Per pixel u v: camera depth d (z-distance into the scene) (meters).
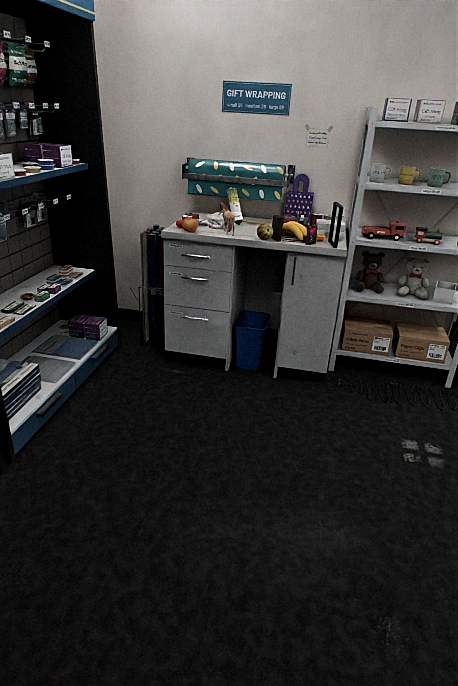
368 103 2.780
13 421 2.277
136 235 3.430
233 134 3.004
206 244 2.756
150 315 3.337
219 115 2.974
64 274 2.929
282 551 1.877
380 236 2.822
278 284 3.354
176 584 1.726
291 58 2.763
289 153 2.984
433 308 2.867
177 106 3.002
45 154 2.570
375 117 2.497
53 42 2.575
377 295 2.966
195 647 1.530
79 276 2.944
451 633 1.613
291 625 1.611
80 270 3.083
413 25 2.580
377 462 2.381
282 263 3.283
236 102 2.919
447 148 2.796
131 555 1.826
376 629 1.613
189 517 2.007
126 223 3.406
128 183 3.278
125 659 1.487
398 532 1.990
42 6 2.510
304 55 2.744
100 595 1.674
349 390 2.979
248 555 1.852
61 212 2.991
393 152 2.863
